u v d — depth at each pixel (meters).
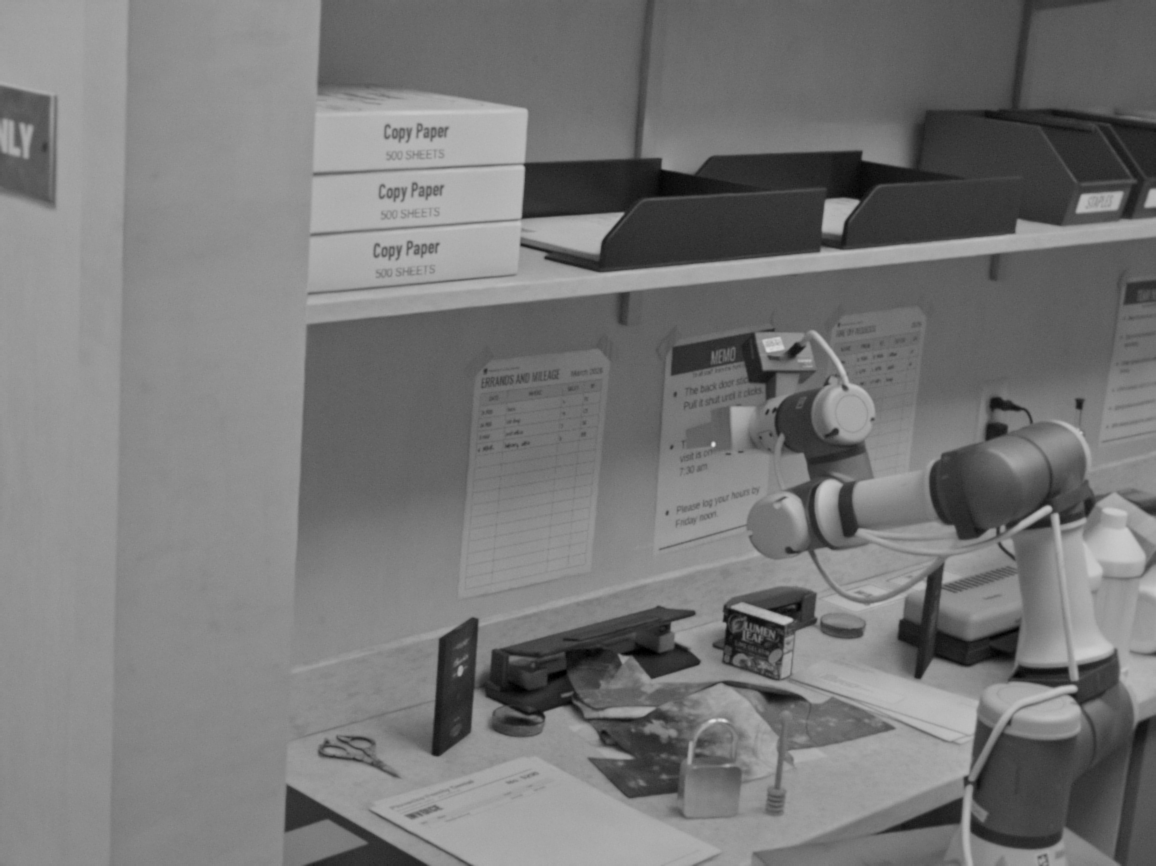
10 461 1.391
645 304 2.410
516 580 2.359
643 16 2.295
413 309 1.776
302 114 1.308
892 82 2.652
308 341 2.060
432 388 2.196
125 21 1.204
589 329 2.351
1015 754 1.766
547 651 2.261
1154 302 3.279
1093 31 2.967
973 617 2.510
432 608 2.274
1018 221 2.568
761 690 2.334
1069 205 2.539
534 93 2.203
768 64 2.468
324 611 2.160
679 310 2.456
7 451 1.392
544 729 2.228
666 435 2.490
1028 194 2.576
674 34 2.338
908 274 2.777
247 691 1.387
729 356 2.542
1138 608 2.615
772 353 2.092
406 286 1.800
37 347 1.347
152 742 1.339
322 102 1.773
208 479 1.322
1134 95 3.089
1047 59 2.898
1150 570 2.744
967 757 2.243
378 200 1.753
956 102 2.764
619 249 1.957
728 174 2.416
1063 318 3.092
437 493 2.238
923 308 2.818
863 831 2.082
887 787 2.146
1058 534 1.820
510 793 2.051
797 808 2.077
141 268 1.248
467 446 2.254
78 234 1.293
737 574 2.627
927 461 2.917
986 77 2.801
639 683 2.347
